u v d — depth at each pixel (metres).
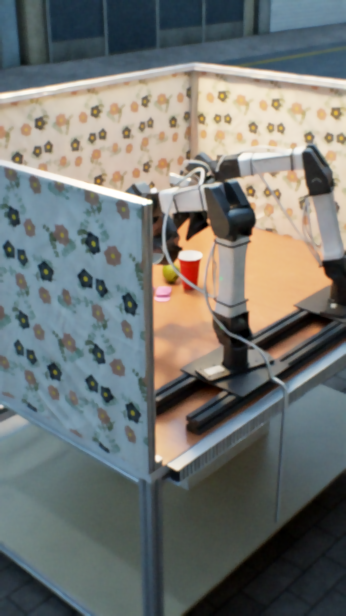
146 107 2.805
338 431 2.709
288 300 2.378
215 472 2.502
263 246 2.801
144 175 2.899
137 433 1.573
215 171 2.179
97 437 1.687
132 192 1.991
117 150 2.762
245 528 2.263
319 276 2.547
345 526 2.603
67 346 1.646
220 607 2.288
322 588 2.354
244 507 2.347
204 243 2.831
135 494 2.404
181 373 1.978
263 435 2.689
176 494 2.403
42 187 1.518
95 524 2.281
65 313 1.612
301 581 2.380
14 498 2.389
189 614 2.265
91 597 2.027
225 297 1.827
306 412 2.819
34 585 2.369
